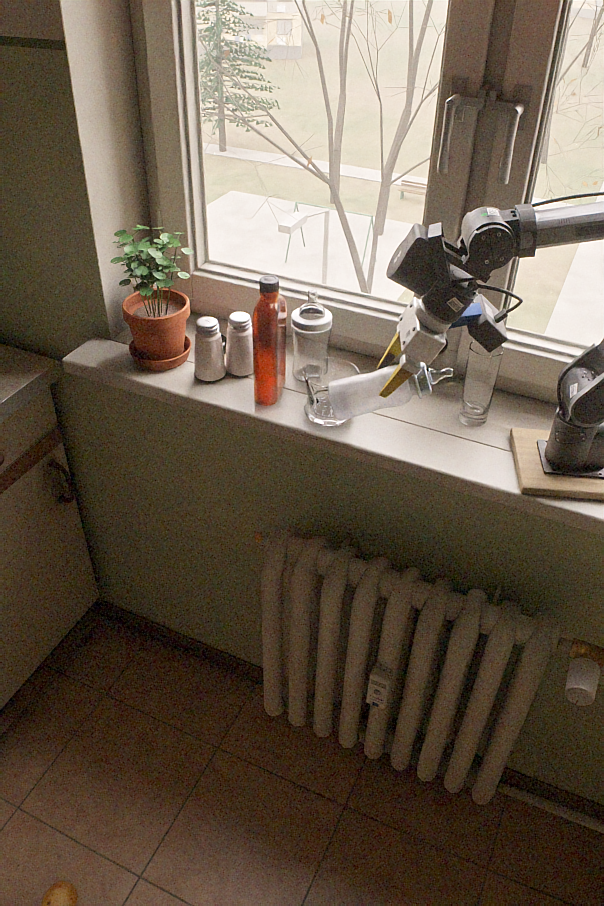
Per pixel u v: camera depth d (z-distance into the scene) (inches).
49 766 65.75
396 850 60.60
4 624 62.97
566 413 40.92
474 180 42.99
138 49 47.27
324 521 56.04
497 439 45.98
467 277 36.94
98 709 70.55
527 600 51.62
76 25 42.26
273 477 55.68
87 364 51.93
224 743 68.12
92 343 54.26
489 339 37.53
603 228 33.63
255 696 72.21
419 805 63.74
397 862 59.81
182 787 64.59
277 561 51.39
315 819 62.60
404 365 38.13
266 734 68.97
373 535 54.60
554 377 47.03
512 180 41.14
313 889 58.00
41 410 59.76
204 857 59.81
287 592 57.86
